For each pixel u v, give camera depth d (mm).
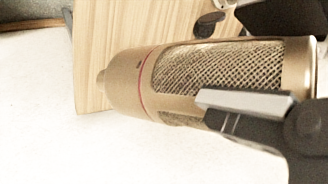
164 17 413
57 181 334
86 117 481
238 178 428
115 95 137
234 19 516
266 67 76
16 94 479
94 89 434
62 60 658
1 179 295
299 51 67
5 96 462
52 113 463
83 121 469
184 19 441
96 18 344
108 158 405
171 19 425
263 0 67
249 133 53
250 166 462
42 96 500
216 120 65
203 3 438
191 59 101
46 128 423
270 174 451
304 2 56
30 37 750
